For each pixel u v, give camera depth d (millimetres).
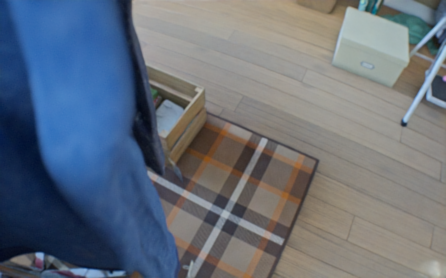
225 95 1391
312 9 1797
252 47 1579
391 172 1148
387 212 1053
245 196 1111
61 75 71
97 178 105
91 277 908
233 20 1722
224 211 1080
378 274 926
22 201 149
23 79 115
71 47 64
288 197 1103
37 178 151
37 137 151
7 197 143
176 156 1167
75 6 55
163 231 301
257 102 1364
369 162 1178
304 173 1156
